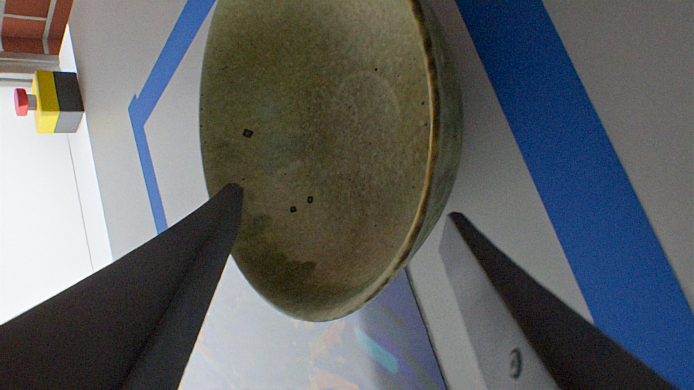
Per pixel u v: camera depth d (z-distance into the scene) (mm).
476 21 226
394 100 248
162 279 87
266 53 292
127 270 88
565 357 82
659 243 177
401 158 247
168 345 79
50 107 732
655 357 181
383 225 254
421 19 170
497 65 220
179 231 107
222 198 131
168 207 529
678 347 175
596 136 190
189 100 467
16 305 723
